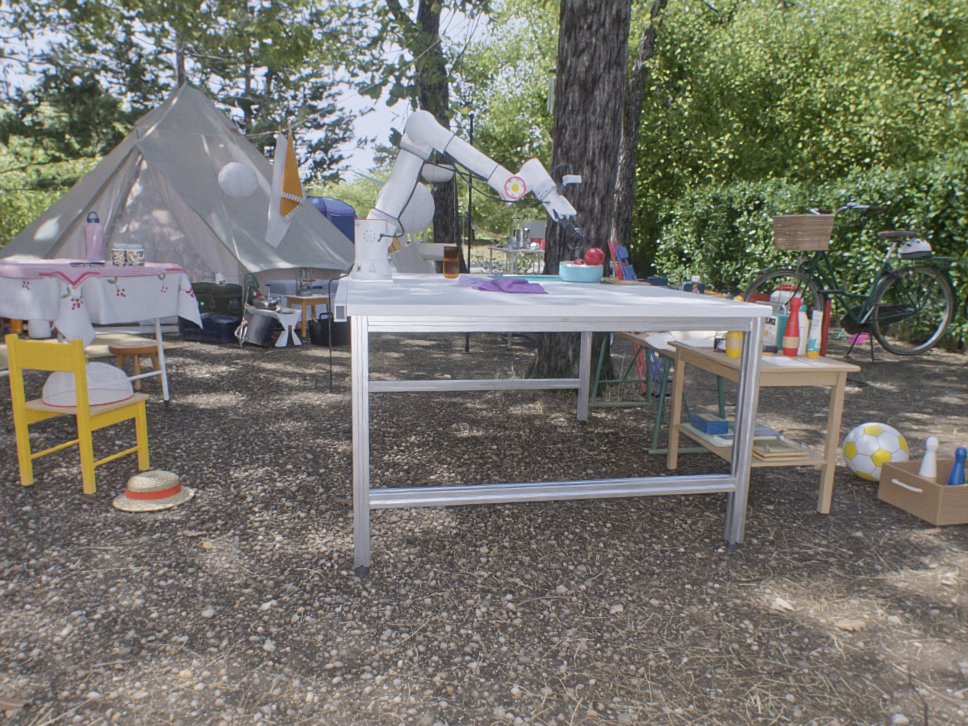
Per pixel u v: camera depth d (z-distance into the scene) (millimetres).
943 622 1666
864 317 5258
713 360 2309
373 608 1661
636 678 1425
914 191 6157
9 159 18580
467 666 1454
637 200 12492
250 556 1925
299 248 7134
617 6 3708
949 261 5312
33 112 14311
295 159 5158
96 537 2019
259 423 3253
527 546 2020
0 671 1403
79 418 2272
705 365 2433
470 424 3328
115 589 1722
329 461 2723
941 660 1512
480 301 1840
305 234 7335
